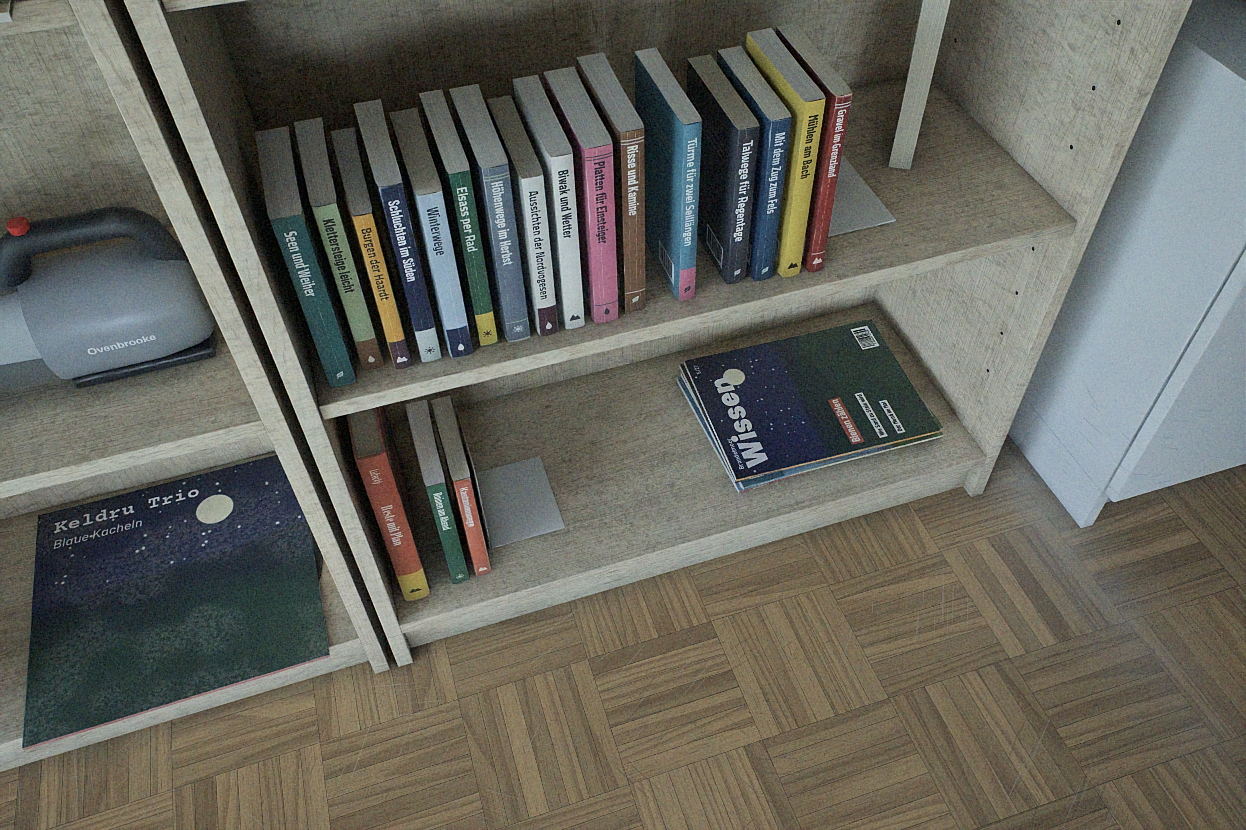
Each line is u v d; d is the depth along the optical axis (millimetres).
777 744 1143
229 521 1248
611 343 934
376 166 783
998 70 1084
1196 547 1307
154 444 851
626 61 1075
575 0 1008
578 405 1371
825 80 852
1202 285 1031
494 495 1270
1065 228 1023
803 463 1264
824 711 1168
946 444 1313
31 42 884
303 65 970
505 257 850
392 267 996
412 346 923
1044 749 1135
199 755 1150
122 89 626
